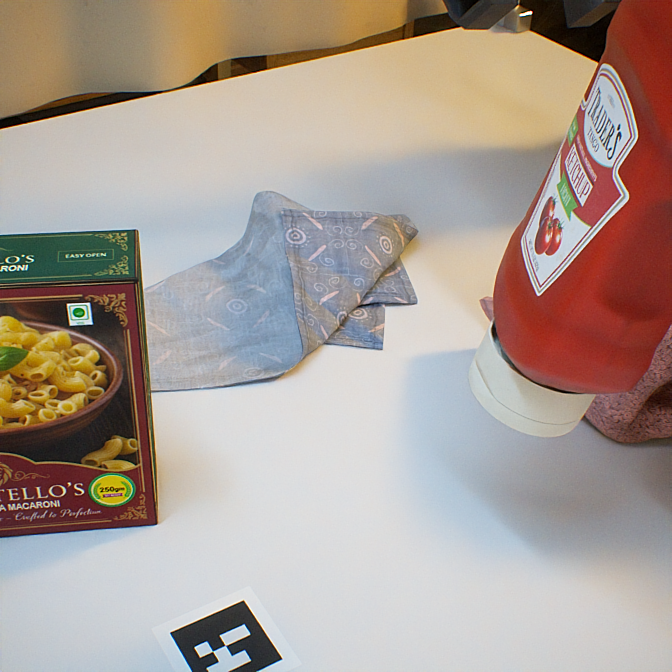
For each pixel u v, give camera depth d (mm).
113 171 731
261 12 888
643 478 508
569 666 419
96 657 412
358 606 438
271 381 554
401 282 631
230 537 466
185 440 515
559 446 524
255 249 620
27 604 431
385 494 491
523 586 451
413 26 2769
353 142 785
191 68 856
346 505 485
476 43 958
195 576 447
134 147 762
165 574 447
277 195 633
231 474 497
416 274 644
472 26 392
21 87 790
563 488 500
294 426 527
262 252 615
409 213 703
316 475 499
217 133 786
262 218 625
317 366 566
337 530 472
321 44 928
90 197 701
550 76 904
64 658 411
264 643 421
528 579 454
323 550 462
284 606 437
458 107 844
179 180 725
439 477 502
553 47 959
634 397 503
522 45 959
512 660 420
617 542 474
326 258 607
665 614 442
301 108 828
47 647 415
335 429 526
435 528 476
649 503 495
